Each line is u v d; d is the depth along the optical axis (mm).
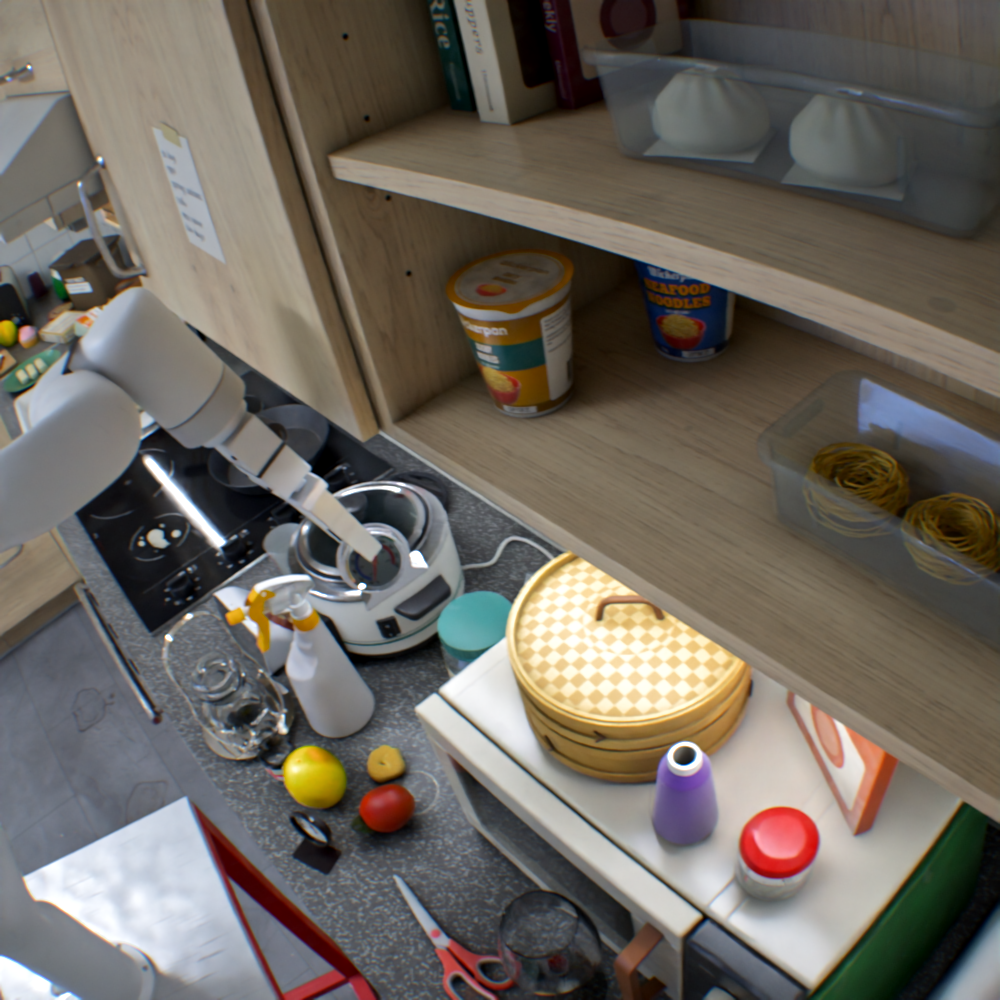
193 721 1163
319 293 614
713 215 364
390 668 1181
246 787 1064
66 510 565
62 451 547
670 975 692
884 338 295
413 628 1137
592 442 623
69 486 558
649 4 516
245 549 1417
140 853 1037
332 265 605
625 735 646
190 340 651
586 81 514
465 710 791
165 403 648
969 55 421
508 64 490
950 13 411
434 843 964
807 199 365
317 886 939
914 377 614
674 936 597
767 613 479
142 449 1723
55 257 2596
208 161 625
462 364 708
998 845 796
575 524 563
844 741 598
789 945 559
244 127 538
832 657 446
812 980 532
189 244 785
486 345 613
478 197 444
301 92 509
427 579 1113
